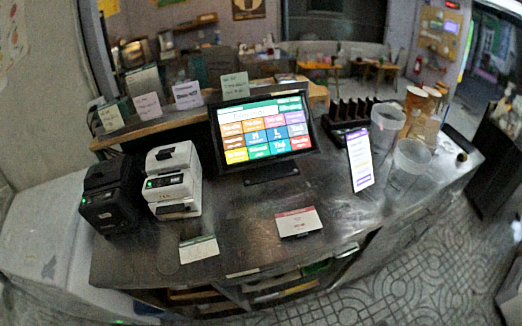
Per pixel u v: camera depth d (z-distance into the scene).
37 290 0.290
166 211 0.387
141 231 0.413
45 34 0.286
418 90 0.656
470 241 1.123
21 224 0.361
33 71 0.333
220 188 0.523
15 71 0.250
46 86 0.418
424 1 2.615
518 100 1.501
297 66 3.233
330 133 0.681
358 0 3.535
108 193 0.347
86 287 0.415
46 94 0.436
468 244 1.109
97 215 0.335
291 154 0.510
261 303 0.931
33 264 0.267
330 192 0.506
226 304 0.918
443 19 2.498
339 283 0.918
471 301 0.745
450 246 1.145
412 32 3.452
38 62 0.331
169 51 2.374
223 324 0.908
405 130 0.720
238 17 2.607
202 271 0.355
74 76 0.479
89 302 0.393
